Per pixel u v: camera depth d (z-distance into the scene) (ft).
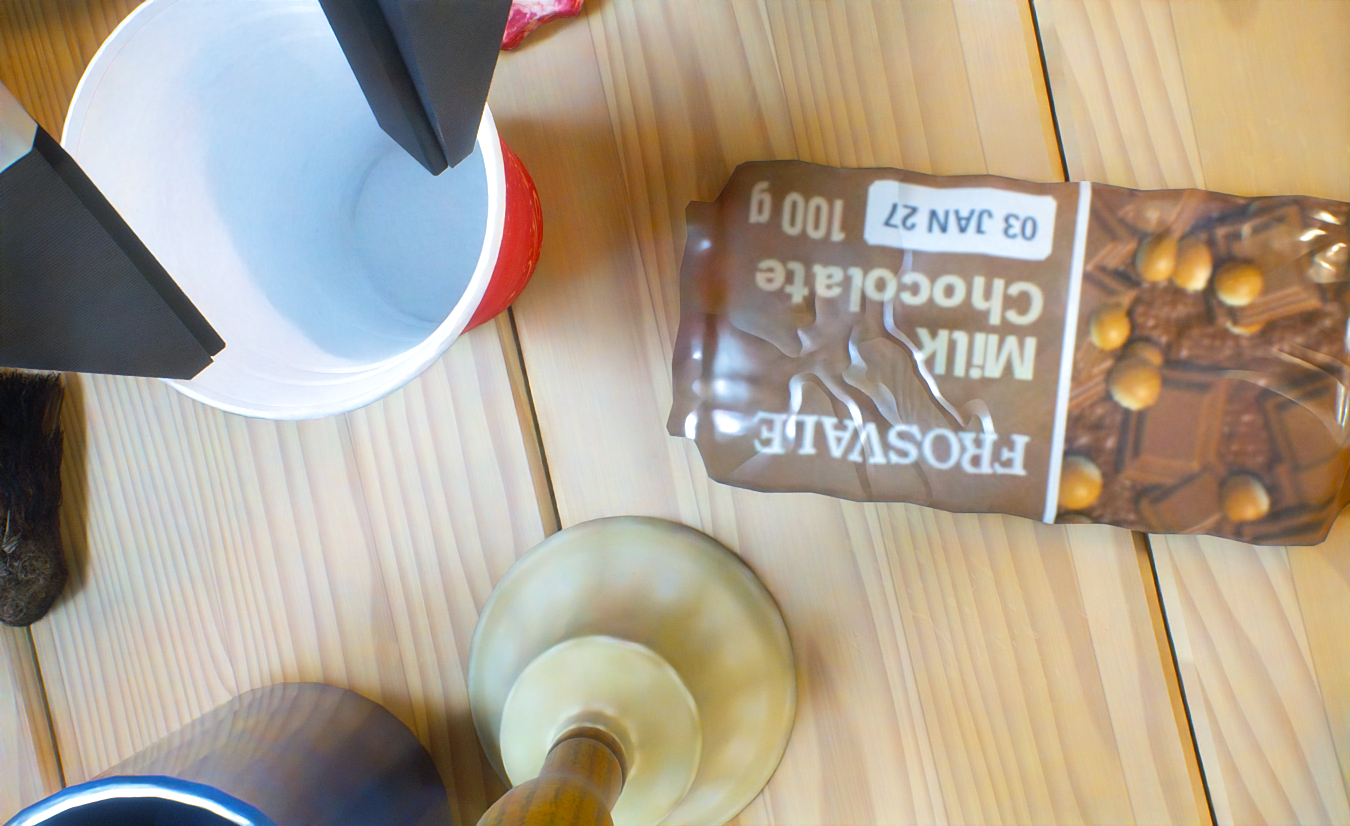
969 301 1.153
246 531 1.256
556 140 1.212
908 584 1.203
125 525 1.266
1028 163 1.176
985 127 1.178
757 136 1.196
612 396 1.219
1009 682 1.199
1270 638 1.177
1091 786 1.197
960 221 1.151
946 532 1.198
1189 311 1.137
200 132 0.978
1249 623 1.178
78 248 0.403
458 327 0.860
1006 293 1.150
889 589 1.205
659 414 1.216
